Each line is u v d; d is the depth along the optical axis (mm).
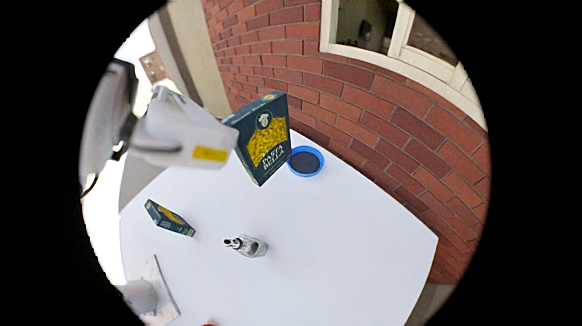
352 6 1079
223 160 103
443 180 293
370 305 257
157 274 300
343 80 409
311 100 589
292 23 351
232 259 384
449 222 311
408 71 230
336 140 647
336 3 223
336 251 389
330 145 692
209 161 93
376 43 2408
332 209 482
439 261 404
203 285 318
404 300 233
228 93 1214
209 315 253
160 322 181
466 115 148
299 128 797
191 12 593
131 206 489
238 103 1193
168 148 60
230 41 638
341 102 481
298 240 422
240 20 458
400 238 377
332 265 362
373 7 1291
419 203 427
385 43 2590
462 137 183
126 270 275
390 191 544
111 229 938
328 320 250
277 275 354
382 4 1226
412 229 387
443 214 329
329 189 533
